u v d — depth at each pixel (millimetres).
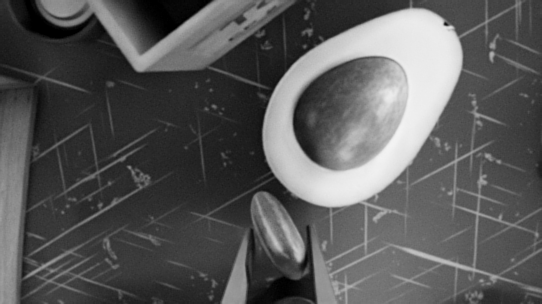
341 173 189
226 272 250
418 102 180
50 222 247
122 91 227
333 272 247
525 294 245
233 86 223
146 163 236
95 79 226
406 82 174
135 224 245
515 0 206
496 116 221
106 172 238
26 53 224
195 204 241
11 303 244
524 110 219
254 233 243
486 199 232
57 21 210
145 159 235
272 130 186
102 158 236
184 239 246
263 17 187
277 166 190
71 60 224
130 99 227
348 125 164
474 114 221
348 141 166
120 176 238
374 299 250
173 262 250
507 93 218
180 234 245
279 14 214
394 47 175
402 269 245
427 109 181
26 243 252
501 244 238
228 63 221
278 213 215
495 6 207
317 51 177
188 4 211
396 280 246
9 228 226
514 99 218
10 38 222
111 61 223
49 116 232
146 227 245
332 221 239
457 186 231
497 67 215
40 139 235
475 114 221
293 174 191
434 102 180
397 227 238
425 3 209
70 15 206
